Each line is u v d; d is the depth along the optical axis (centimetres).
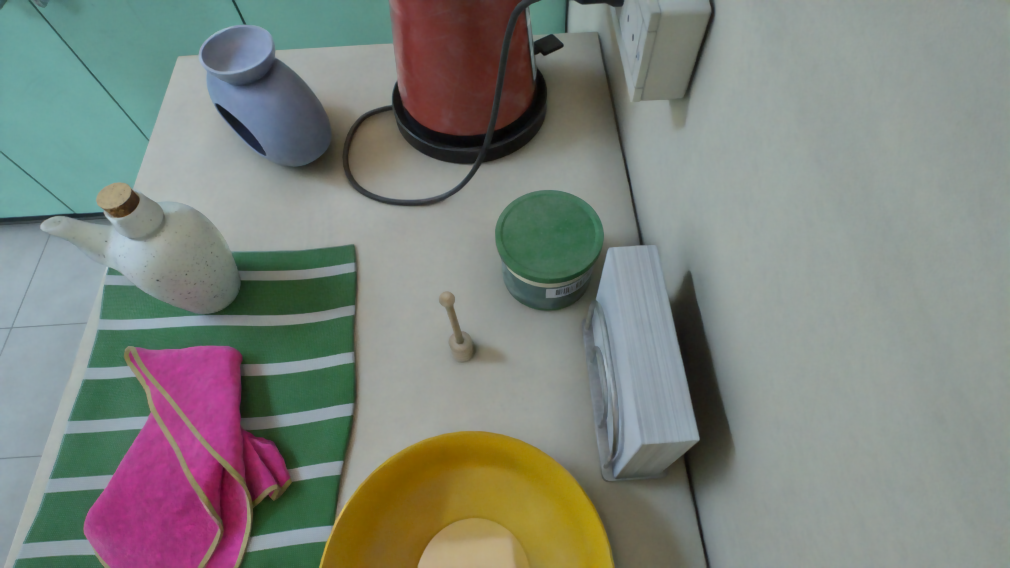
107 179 130.2
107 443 47.2
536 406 48.1
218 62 54.1
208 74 56.3
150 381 49.3
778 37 27.0
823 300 24.6
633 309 38.1
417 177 60.6
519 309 52.6
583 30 84.4
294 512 44.2
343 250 55.9
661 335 37.1
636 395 35.2
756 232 30.7
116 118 114.3
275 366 50.1
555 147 62.3
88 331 52.5
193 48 101.1
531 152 62.0
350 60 70.0
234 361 48.6
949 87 17.0
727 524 37.9
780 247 28.1
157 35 98.4
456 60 51.3
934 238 18.0
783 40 26.5
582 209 49.6
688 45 36.2
